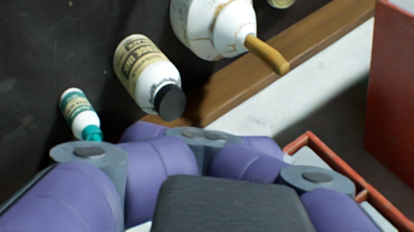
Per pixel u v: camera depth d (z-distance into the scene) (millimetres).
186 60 714
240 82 730
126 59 610
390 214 358
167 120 580
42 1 551
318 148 414
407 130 534
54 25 572
